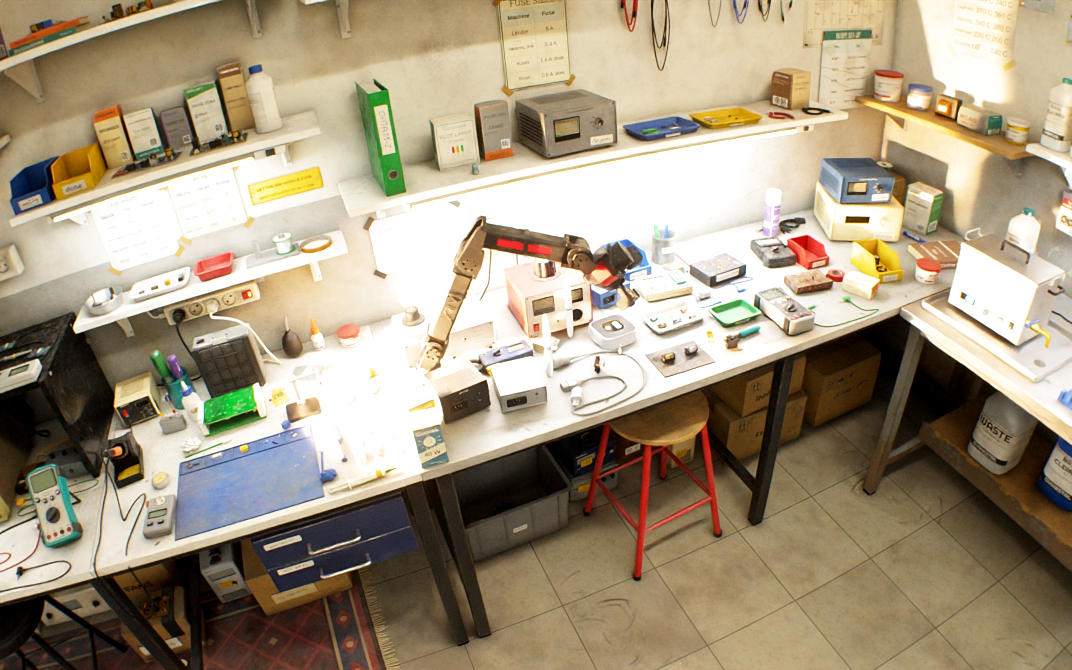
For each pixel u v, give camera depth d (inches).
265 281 70.21
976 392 86.42
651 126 73.11
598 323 70.70
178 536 51.44
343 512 56.92
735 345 67.23
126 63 52.98
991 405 72.05
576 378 65.61
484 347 71.32
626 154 67.96
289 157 64.22
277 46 58.13
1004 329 62.86
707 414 73.49
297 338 72.15
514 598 79.78
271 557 56.08
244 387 68.27
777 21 76.57
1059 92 62.55
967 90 75.82
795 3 76.03
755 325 69.08
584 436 89.91
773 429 75.10
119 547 50.62
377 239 72.71
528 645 74.00
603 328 69.80
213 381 66.73
